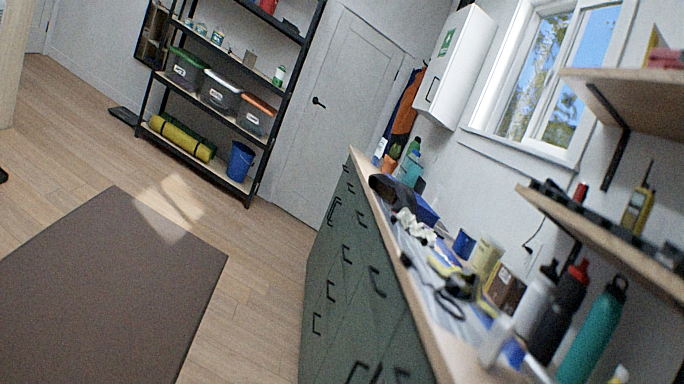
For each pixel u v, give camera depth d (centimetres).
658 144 79.7
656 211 75.3
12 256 120.5
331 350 126.6
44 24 289.3
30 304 111.9
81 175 198.4
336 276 160.2
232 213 287.2
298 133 345.8
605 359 77.1
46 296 120.0
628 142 91.1
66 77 296.7
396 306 87.7
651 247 57.5
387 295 95.8
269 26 322.6
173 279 179.5
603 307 70.7
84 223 167.5
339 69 336.3
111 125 279.0
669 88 59.7
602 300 71.6
